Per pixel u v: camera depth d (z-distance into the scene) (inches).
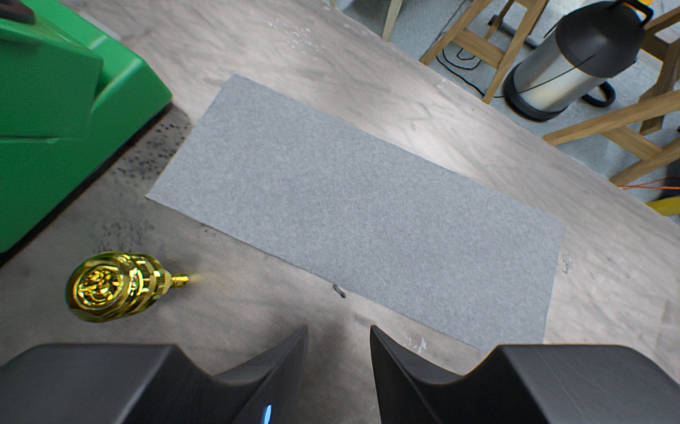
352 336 7.59
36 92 5.46
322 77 9.74
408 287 7.95
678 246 9.57
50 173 6.60
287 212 8.13
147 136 8.43
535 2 35.32
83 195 7.76
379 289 7.85
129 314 5.12
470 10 40.80
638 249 9.36
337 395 7.16
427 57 51.67
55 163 6.56
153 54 9.20
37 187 6.53
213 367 7.01
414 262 8.17
